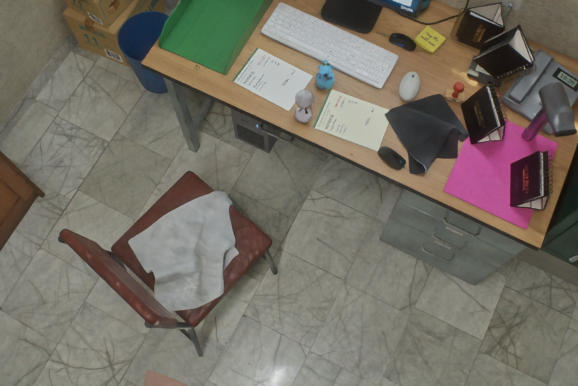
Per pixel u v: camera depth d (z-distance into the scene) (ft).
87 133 8.712
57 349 7.593
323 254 8.057
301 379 7.470
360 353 7.585
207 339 7.649
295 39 6.287
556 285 7.891
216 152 8.598
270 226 8.198
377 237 8.140
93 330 7.685
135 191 8.383
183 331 7.019
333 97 6.099
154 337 7.656
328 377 7.478
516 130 5.966
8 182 7.409
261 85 6.150
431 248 7.094
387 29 6.414
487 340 7.634
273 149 8.614
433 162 5.850
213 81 6.180
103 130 8.729
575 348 7.587
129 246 6.445
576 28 5.929
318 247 8.092
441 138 5.803
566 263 7.428
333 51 6.229
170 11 9.495
